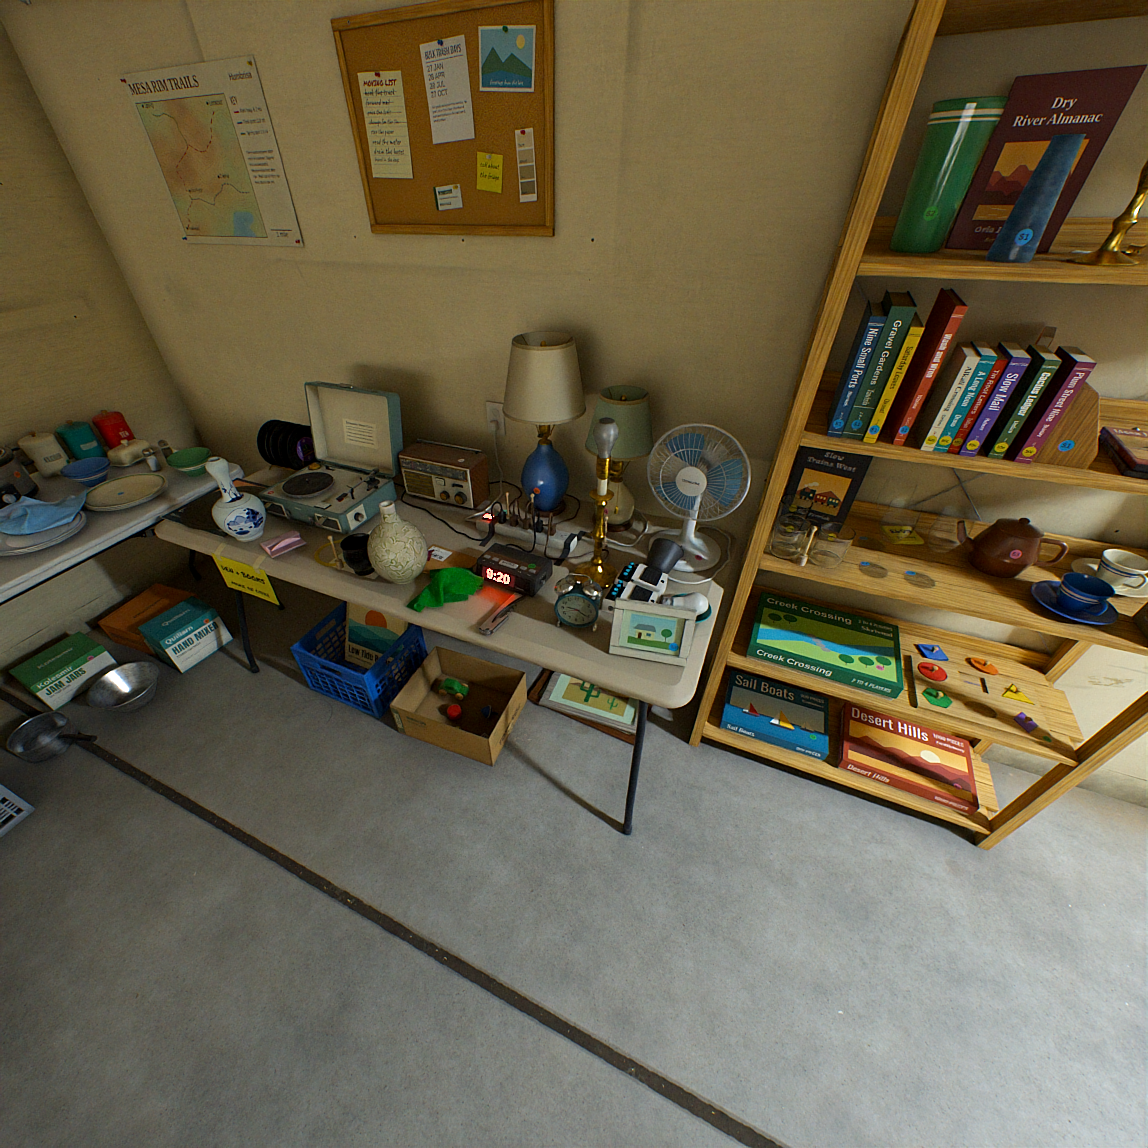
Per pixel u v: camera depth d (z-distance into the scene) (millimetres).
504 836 1584
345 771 1769
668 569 1333
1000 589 1170
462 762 1787
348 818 1639
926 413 1023
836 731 1751
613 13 1052
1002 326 1086
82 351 2069
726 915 1403
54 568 1521
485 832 1595
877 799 1652
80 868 1535
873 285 1135
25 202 1814
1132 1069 1149
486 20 1136
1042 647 1450
